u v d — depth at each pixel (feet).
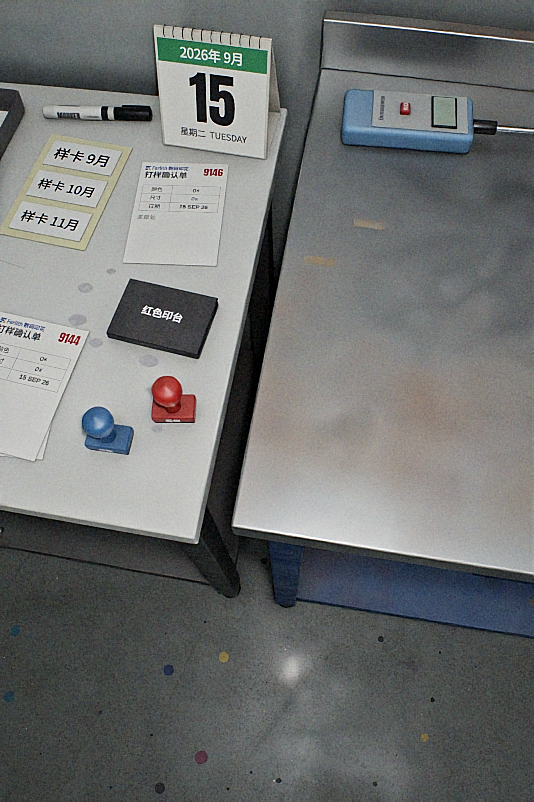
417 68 2.256
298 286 1.938
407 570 3.821
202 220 2.372
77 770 3.933
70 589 4.390
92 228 2.369
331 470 1.701
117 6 2.373
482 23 2.195
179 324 2.142
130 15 2.400
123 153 2.519
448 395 1.781
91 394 2.096
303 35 2.362
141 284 2.211
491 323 1.872
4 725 4.045
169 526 1.913
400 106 2.108
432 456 1.710
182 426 2.043
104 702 4.093
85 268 2.301
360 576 3.813
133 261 2.304
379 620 4.265
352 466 1.704
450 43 2.144
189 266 2.294
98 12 2.409
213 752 3.963
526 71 2.188
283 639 4.230
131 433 1.994
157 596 4.360
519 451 1.710
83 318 2.215
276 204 3.263
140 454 2.008
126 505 1.942
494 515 1.641
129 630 4.273
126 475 1.981
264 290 3.541
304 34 2.357
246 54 2.197
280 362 1.835
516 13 2.139
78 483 1.974
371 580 3.802
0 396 2.092
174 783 3.895
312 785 3.876
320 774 3.899
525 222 2.020
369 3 2.203
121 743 3.993
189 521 1.918
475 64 2.200
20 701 4.102
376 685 4.101
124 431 1.984
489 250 1.978
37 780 3.912
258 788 3.875
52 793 3.882
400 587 3.782
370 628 4.246
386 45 2.194
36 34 2.544
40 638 4.261
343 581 3.804
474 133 2.180
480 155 2.138
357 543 1.621
